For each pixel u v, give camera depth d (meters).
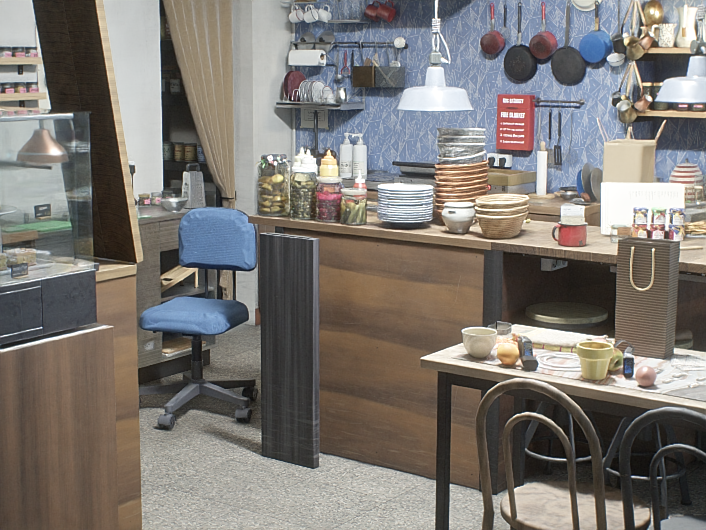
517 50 6.782
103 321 4.082
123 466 4.223
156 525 4.518
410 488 4.908
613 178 5.262
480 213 4.740
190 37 7.232
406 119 7.367
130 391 4.214
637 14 6.499
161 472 5.082
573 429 5.228
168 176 8.789
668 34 6.385
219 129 7.526
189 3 7.178
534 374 3.700
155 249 6.313
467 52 7.064
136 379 4.231
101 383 3.619
